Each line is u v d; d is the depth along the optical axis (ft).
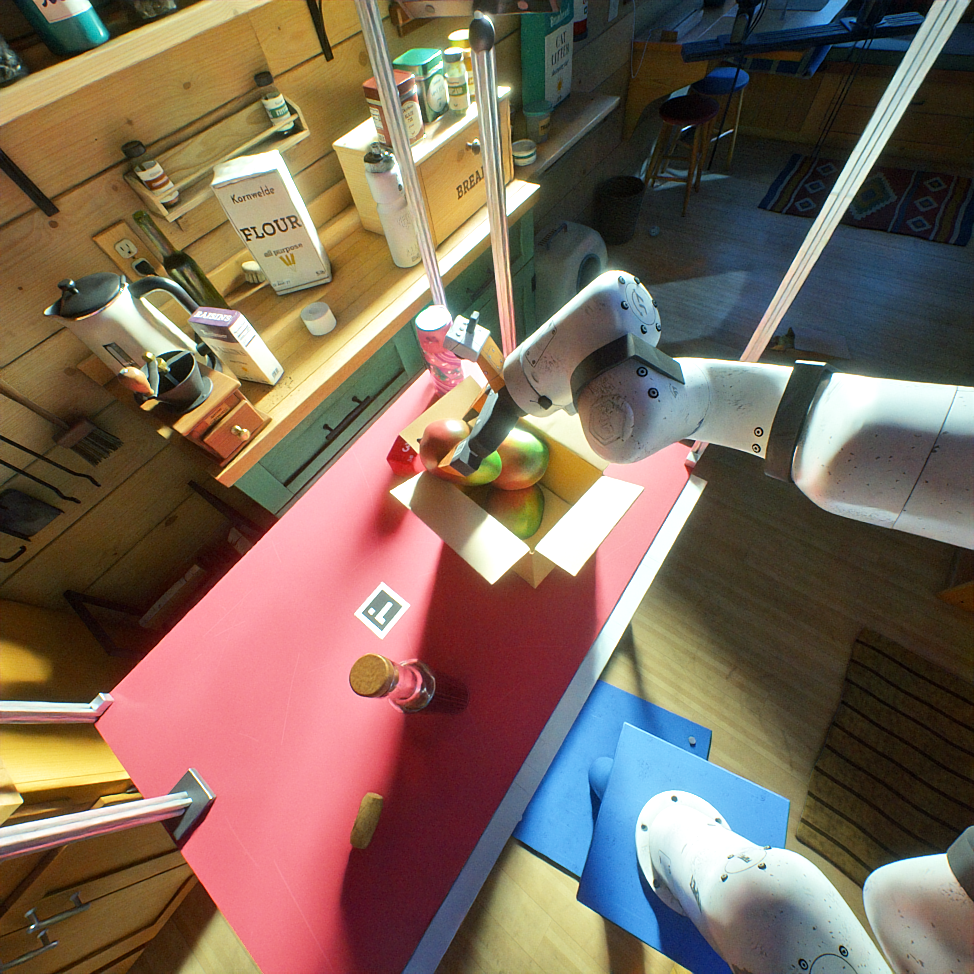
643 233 7.966
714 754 3.943
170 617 3.838
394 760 1.896
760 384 1.091
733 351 6.291
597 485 1.834
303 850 1.776
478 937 3.533
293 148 3.210
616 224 7.535
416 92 2.746
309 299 3.237
